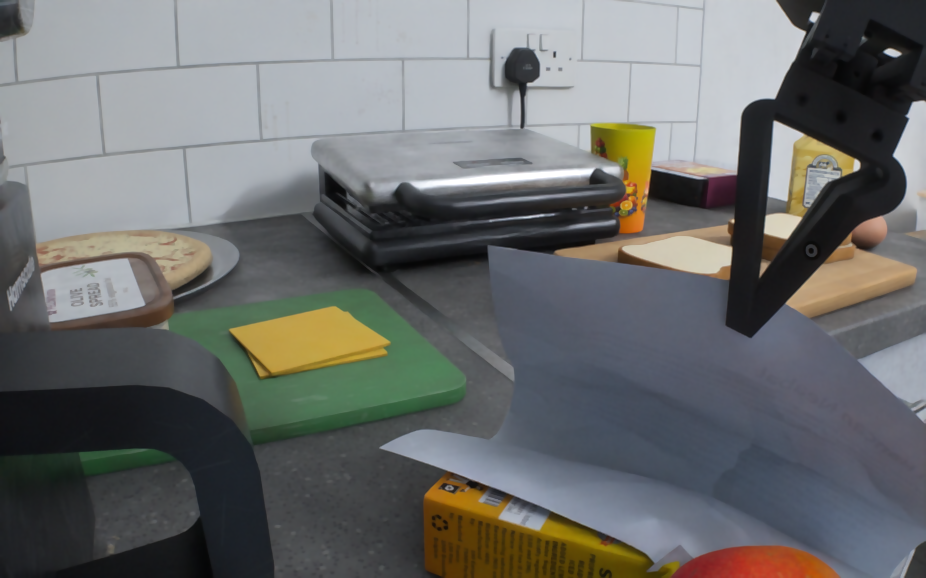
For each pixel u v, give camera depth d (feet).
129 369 0.498
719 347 0.803
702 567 0.647
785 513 1.035
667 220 3.004
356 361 1.538
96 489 1.105
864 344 1.899
